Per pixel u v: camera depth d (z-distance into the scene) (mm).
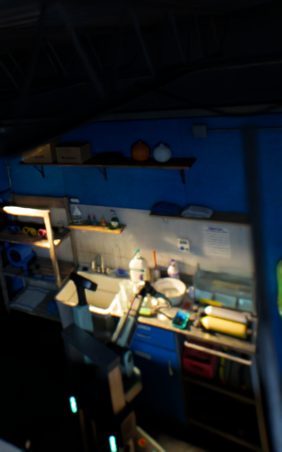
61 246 4278
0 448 1376
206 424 3195
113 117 3608
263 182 3097
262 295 693
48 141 734
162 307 3197
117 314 3321
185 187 3417
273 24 2958
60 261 4278
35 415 3600
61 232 4070
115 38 3585
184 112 3274
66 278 3998
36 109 4226
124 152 3625
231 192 3233
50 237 3765
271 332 706
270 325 703
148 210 3640
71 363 2641
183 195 3441
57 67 3952
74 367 2656
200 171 3316
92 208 3952
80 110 908
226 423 3181
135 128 3513
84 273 4046
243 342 2884
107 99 1041
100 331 3514
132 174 3638
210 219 3193
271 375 722
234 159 3159
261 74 3068
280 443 746
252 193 659
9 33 1674
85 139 3802
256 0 2385
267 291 692
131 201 3712
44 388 3848
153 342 3235
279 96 3058
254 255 684
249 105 3023
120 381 2409
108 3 1059
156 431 3325
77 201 3918
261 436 2988
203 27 3193
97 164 3527
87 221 3919
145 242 3740
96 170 3824
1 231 4395
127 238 3830
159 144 3290
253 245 680
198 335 2992
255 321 3071
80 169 3915
